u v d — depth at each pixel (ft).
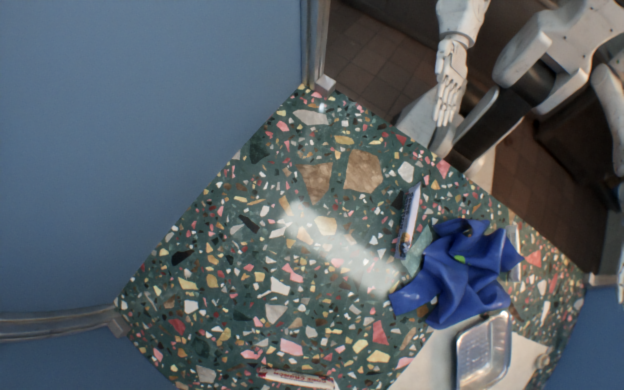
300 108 1.917
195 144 1.242
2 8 0.180
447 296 1.113
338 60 5.272
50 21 0.333
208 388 0.903
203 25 0.842
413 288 1.253
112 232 0.923
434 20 4.657
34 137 0.412
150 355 0.967
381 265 1.386
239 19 0.990
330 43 5.523
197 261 1.369
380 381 0.970
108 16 0.491
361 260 1.406
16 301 0.308
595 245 2.867
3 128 0.293
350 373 1.020
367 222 1.523
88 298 0.856
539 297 1.095
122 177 0.860
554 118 3.692
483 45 4.194
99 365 0.561
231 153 1.670
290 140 1.791
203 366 0.997
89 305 0.875
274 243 1.455
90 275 0.839
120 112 0.713
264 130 1.825
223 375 0.978
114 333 0.921
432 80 5.099
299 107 1.921
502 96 1.800
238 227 1.494
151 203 1.136
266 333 1.166
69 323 0.599
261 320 1.209
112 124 0.701
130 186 0.930
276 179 1.655
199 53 0.914
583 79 1.028
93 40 0.488
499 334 0.976
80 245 0.728
